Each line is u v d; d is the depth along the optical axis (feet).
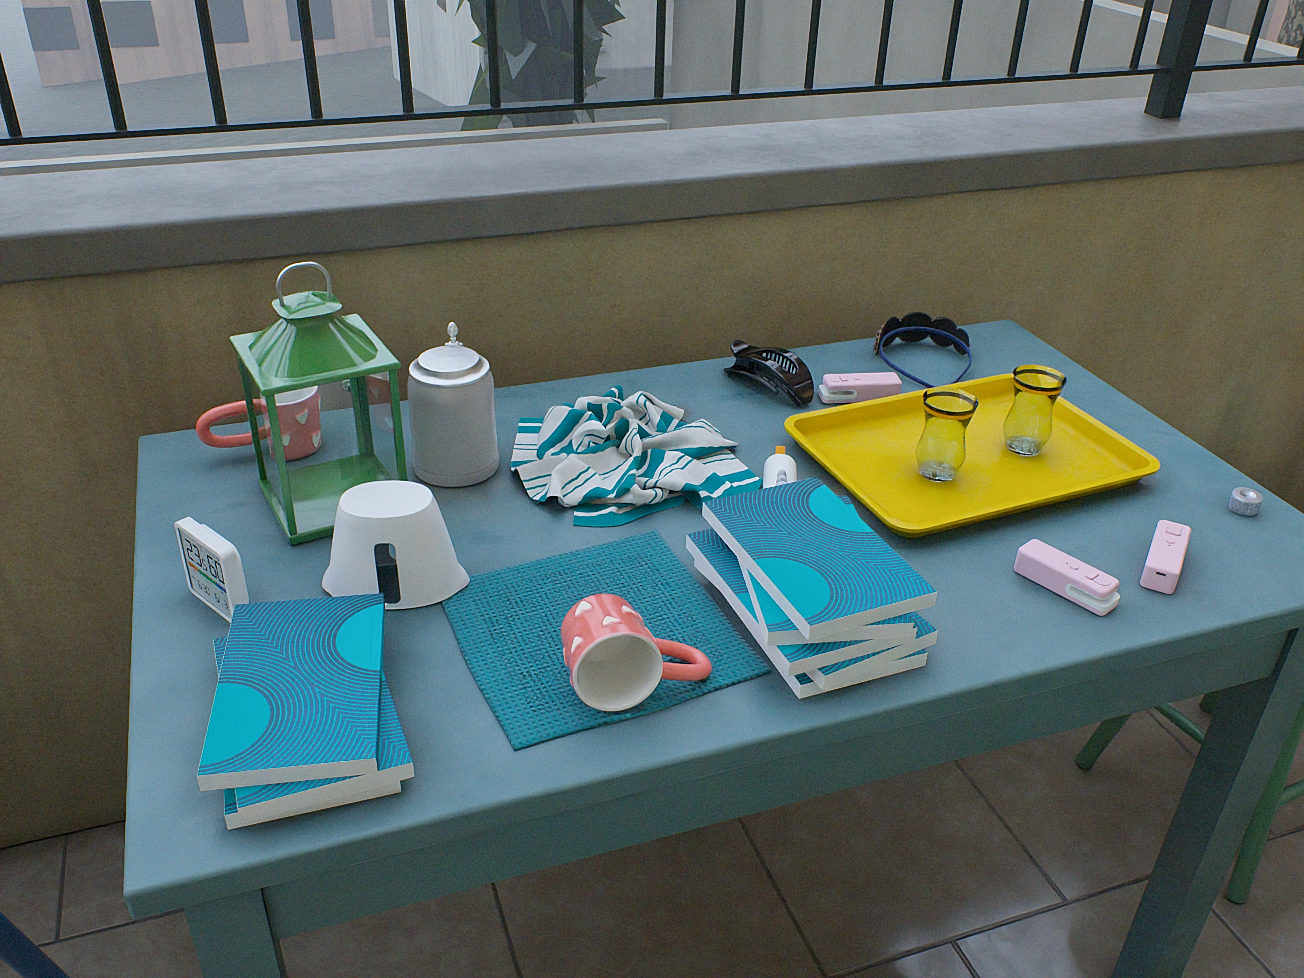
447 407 3.933
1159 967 4.876
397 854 3.015
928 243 5.714
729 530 3.481
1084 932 5.452
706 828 5.929
